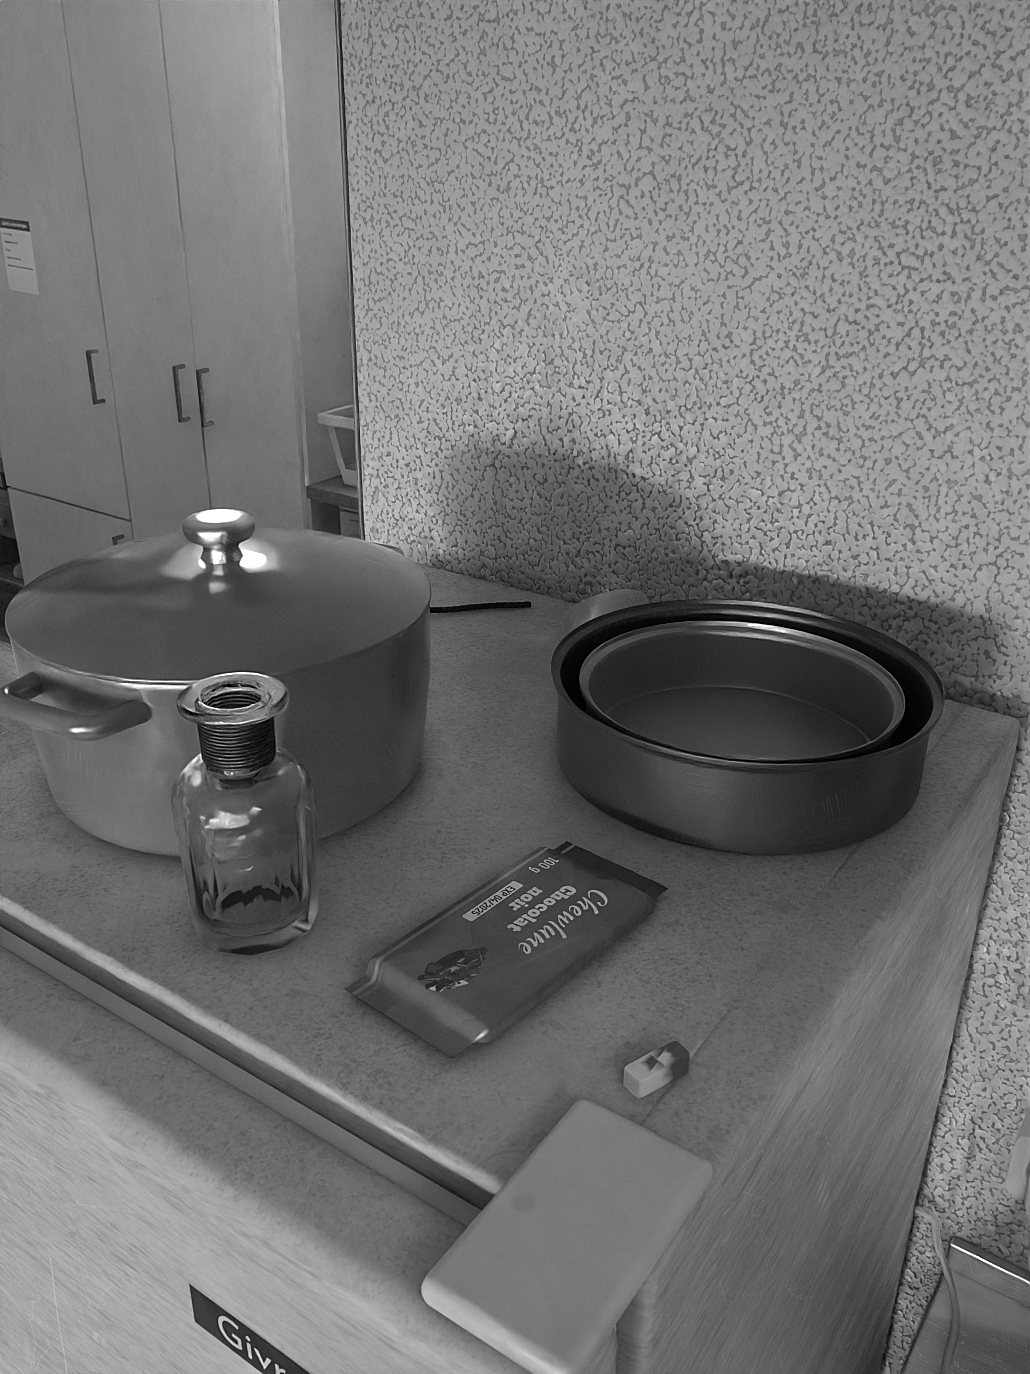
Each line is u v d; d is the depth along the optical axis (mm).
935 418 814
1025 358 769
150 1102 494
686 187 856
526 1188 439
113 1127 487
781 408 874
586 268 924
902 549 860
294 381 3137
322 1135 495
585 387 962
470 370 1021
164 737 604
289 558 691
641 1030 533
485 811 699
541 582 1058
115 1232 515
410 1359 408
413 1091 498
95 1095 499
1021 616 828
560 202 917
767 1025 537
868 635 800
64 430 3771
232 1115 488
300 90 2889
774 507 905
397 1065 511
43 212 3461
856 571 886
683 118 840
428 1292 402
